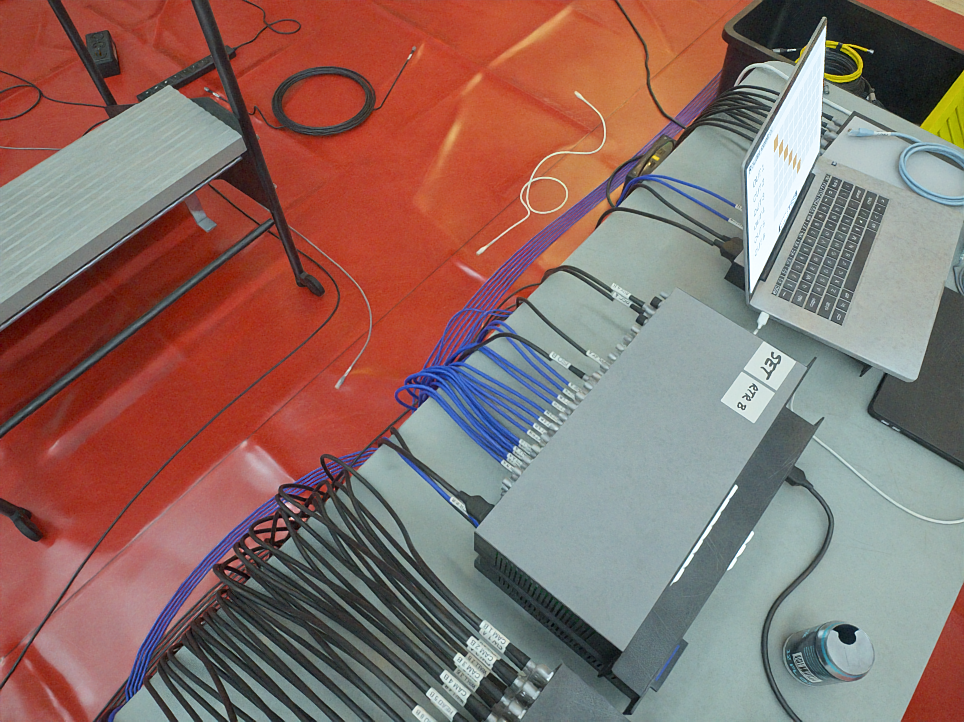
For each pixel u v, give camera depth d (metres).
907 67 2.229
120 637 1.518
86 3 2.716
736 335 0.877
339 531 0.850
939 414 1.011
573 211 2.196
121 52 2.560
